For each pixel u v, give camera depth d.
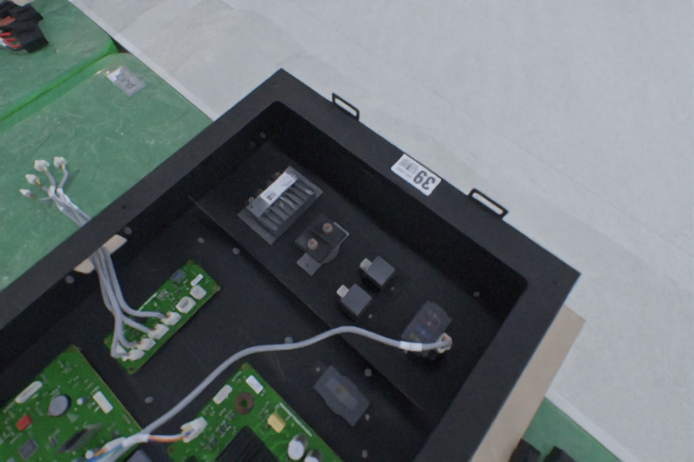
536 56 1.673
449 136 1.485
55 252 0.331
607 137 1.485
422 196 0.355
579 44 1.706
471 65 1.649
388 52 1.681
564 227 1.319
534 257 0.330
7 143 0.504
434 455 0.266
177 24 1.756
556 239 1.299
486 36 1.726
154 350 0.377
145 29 1.741
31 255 0.437
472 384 0.286
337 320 0.401
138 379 0.376
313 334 0.395
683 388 1.100
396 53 1.679
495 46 1.699
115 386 0.373
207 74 1.622
